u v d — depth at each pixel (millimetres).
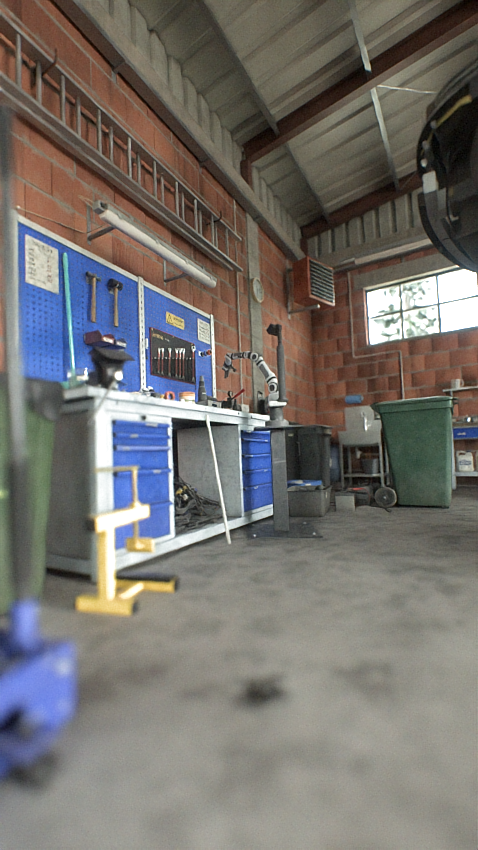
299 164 5427
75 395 1752
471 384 5535
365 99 4641
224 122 4632
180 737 762
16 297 823
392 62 4101
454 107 1933
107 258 2823
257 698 873
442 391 5718
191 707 852
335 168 5619
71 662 801
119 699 890
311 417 6487
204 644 1137
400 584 1582
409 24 3879
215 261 4027
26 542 802
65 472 1883
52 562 1890
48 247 2356
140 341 2984
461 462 5108
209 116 4467
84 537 1799
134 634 1219
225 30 3710
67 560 1832
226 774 669
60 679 774
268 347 5163
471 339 5550
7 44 2263
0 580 1352
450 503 3531
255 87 4303
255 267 4921
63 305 2427
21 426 814
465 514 3183
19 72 2155
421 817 577
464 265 3020
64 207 2532
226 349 4215
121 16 3251
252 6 3557
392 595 1466
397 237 6080
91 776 675
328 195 6139
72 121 2629
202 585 1662
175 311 3404
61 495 1894
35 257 2278
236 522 2772
